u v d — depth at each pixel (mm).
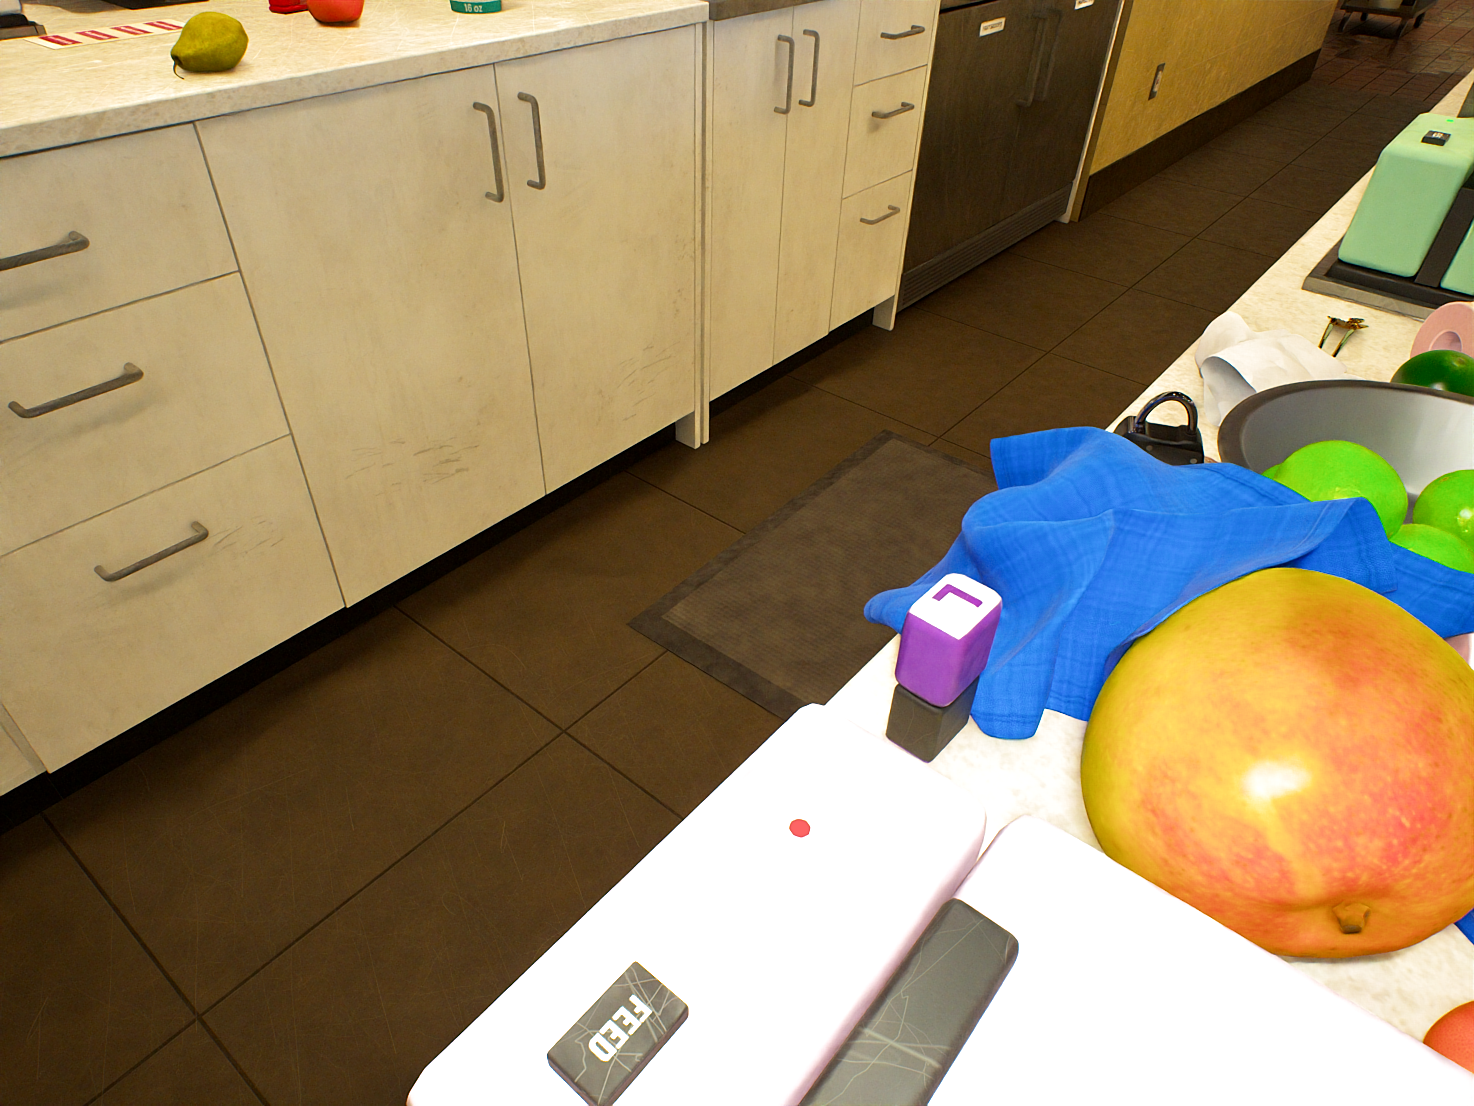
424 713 1544
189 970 1203
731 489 2064
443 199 1397
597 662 1645
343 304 1343
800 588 1793
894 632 1706
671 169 1740
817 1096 172
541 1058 191
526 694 1583
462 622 1713
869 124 2178
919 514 1989
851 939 213
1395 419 550
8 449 1092
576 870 1330
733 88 1777
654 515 1982
